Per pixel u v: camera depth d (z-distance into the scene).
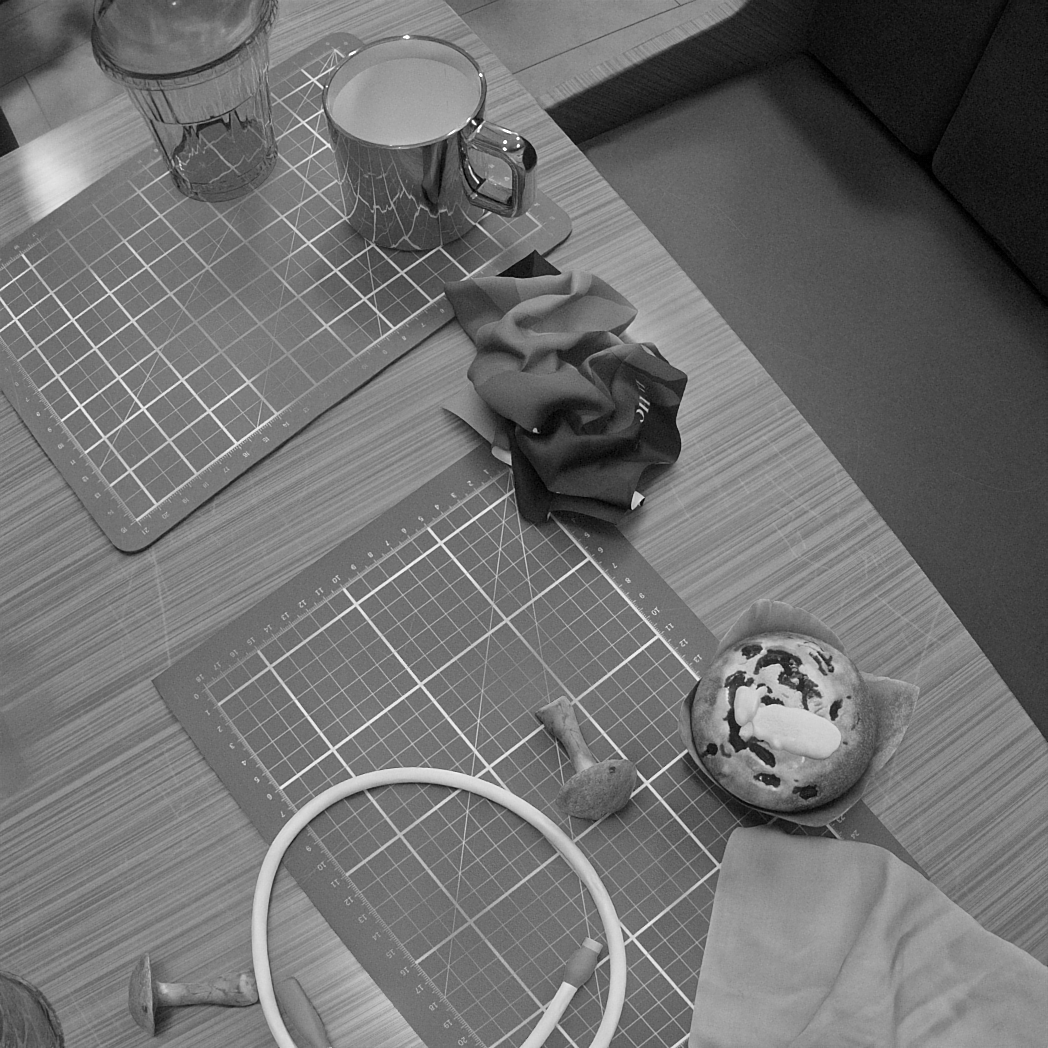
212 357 0.642
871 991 0.493
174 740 0.565
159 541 0.604
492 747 0.562
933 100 0.972
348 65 0.612
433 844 0.544
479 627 0.584
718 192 1.030
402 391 0.637
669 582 0.597
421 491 0.611
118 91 1.698
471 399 0.633
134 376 0.637
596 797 0.529
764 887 0.526
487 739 0.563
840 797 0.513
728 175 1.038
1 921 0.528
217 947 0.527
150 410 0.629
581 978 0.511
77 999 0.515
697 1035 0.509
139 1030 0.510
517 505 0.609
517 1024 0.512
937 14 0.914
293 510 0.611
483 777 0.556
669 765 0.559
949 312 0.986
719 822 0.548
